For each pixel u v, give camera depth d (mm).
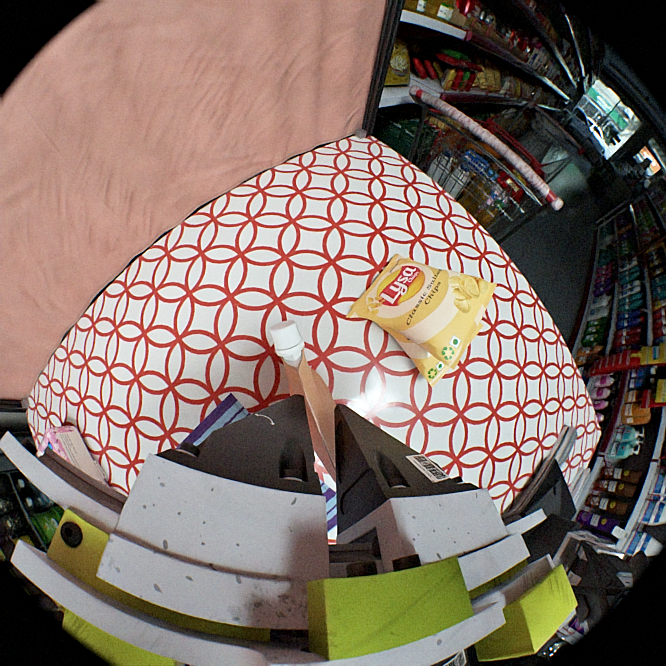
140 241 297
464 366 306
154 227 303
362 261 334
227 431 61
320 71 232
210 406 272
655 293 520
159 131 183
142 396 265
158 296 301
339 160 388
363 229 348
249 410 275
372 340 307
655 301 525
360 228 348
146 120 156
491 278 347
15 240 102
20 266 126
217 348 290
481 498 53
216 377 281
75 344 269
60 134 78
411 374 299
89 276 256
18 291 137
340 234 343
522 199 726
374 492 57
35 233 128
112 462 232
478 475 267
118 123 128
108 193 191
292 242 334
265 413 81
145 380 271
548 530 176
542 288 1410
